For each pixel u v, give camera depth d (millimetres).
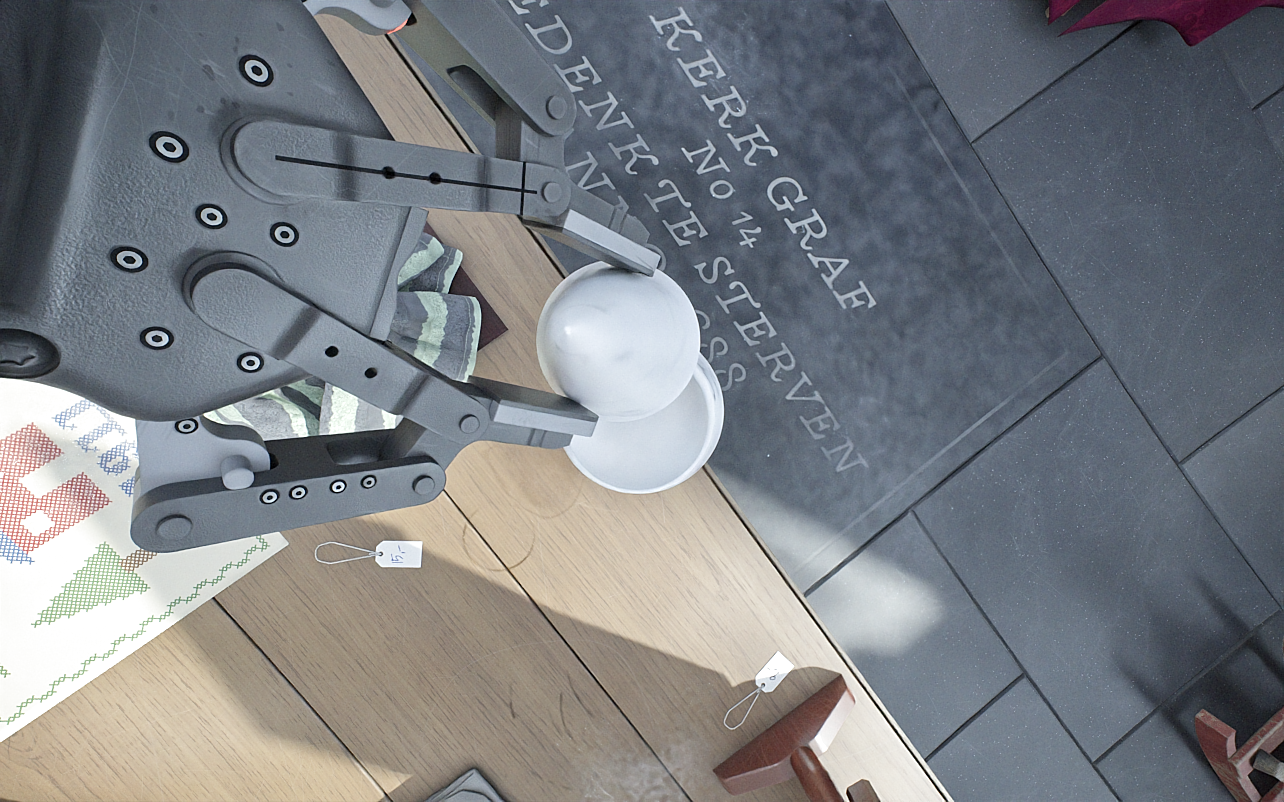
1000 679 1413
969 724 1403
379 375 119
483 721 474
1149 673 1472
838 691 505
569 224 142
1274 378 1503
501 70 119
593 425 171
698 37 1256
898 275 1343
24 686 425
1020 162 1384
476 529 470
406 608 462
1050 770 1437
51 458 423
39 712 427
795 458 1316
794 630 514
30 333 92
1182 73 1440
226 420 391
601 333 121
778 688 513
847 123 1314
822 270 1314
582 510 482
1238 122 1466
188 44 90
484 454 468
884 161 1330
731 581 503
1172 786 1485
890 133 1331
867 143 1323
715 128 1267
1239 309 1484
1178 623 1481
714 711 504
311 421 406
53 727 429
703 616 500
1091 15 1262
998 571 1405
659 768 498
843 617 1345
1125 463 1450
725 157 1272
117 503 429
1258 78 1469
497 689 475
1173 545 1475
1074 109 1401
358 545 455
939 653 1386
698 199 1265
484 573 471
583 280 161
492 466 469
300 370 115
